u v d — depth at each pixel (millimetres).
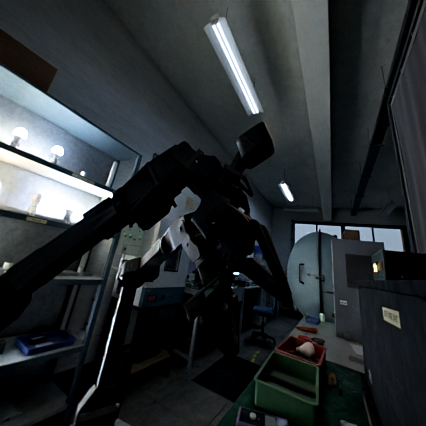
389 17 1943
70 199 1828
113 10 2296
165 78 3043
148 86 2739
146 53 2731
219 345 325
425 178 797
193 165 264
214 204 185
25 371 1519
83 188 1836
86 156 1967
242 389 2165
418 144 839
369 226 6645
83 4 2018
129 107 2457
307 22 1705
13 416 1226
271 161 4923
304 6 1606
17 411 1260
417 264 564
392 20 1960
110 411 502
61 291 1734
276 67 2628
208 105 3485
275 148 4373
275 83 2856
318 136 3058
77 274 1601
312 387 712
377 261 666
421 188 840
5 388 1420
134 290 580
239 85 2437
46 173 1565
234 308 362
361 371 924
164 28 2396
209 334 324
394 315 338
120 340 538
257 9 2068
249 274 202
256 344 3531
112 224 242
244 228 211
